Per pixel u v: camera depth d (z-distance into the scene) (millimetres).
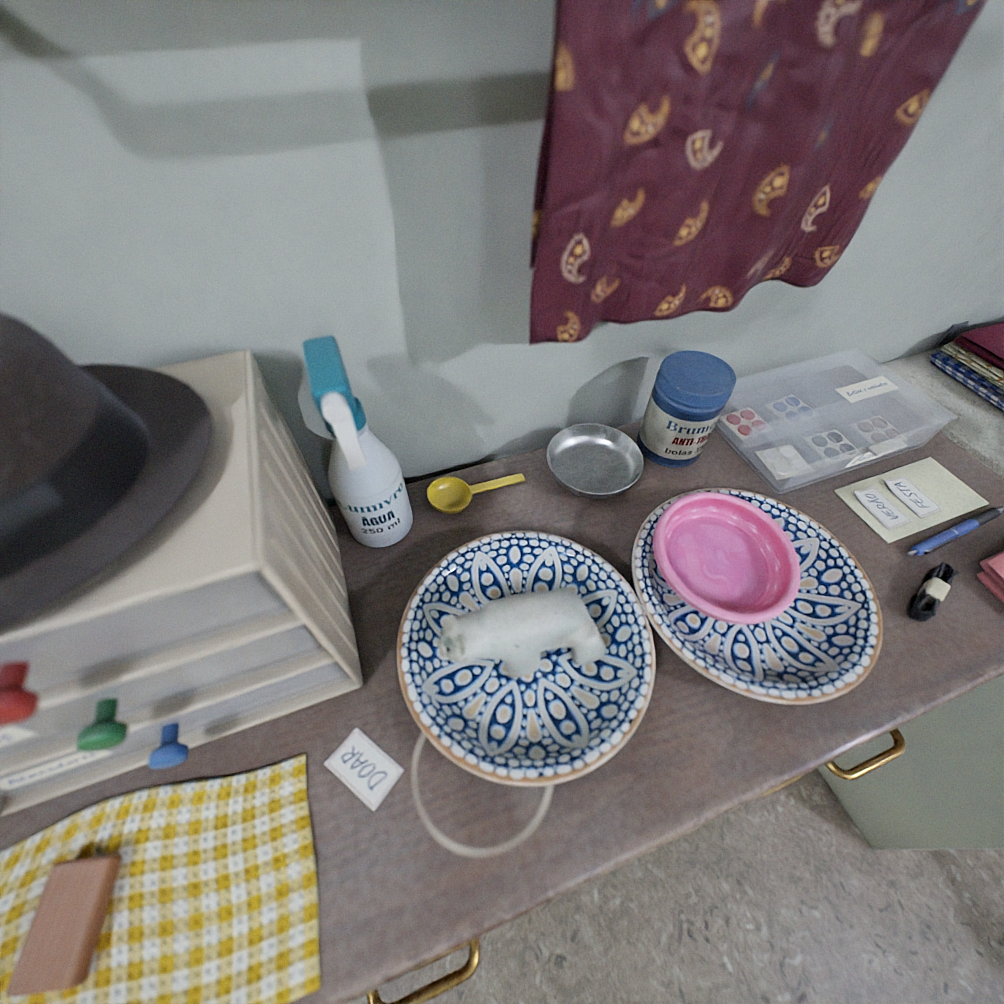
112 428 224
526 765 308
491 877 295
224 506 231
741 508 427
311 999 263
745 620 365
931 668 375
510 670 349
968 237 544
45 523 200
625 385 529
